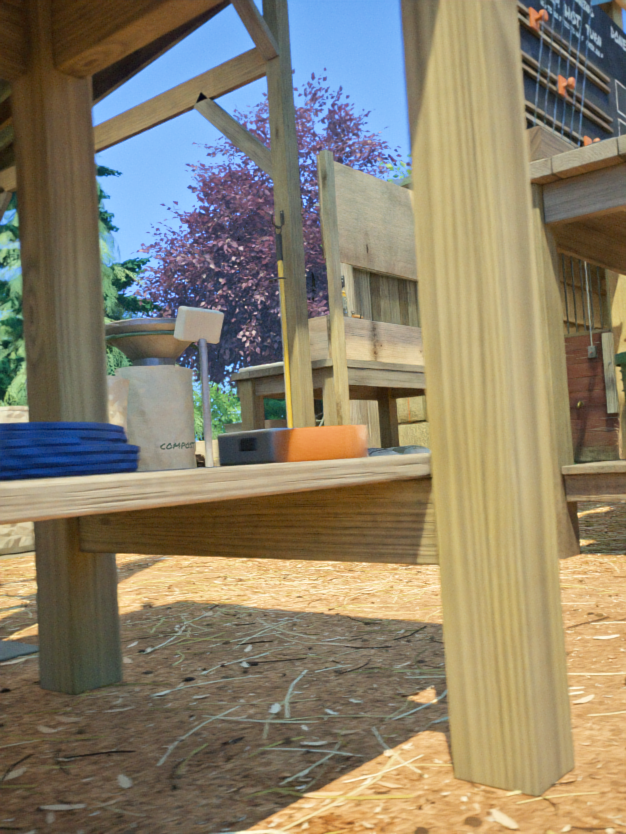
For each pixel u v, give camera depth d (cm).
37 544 99.6
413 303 793.1
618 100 278.0
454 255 63.8
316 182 2621.1
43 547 98.8
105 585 99.5
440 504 64.7
